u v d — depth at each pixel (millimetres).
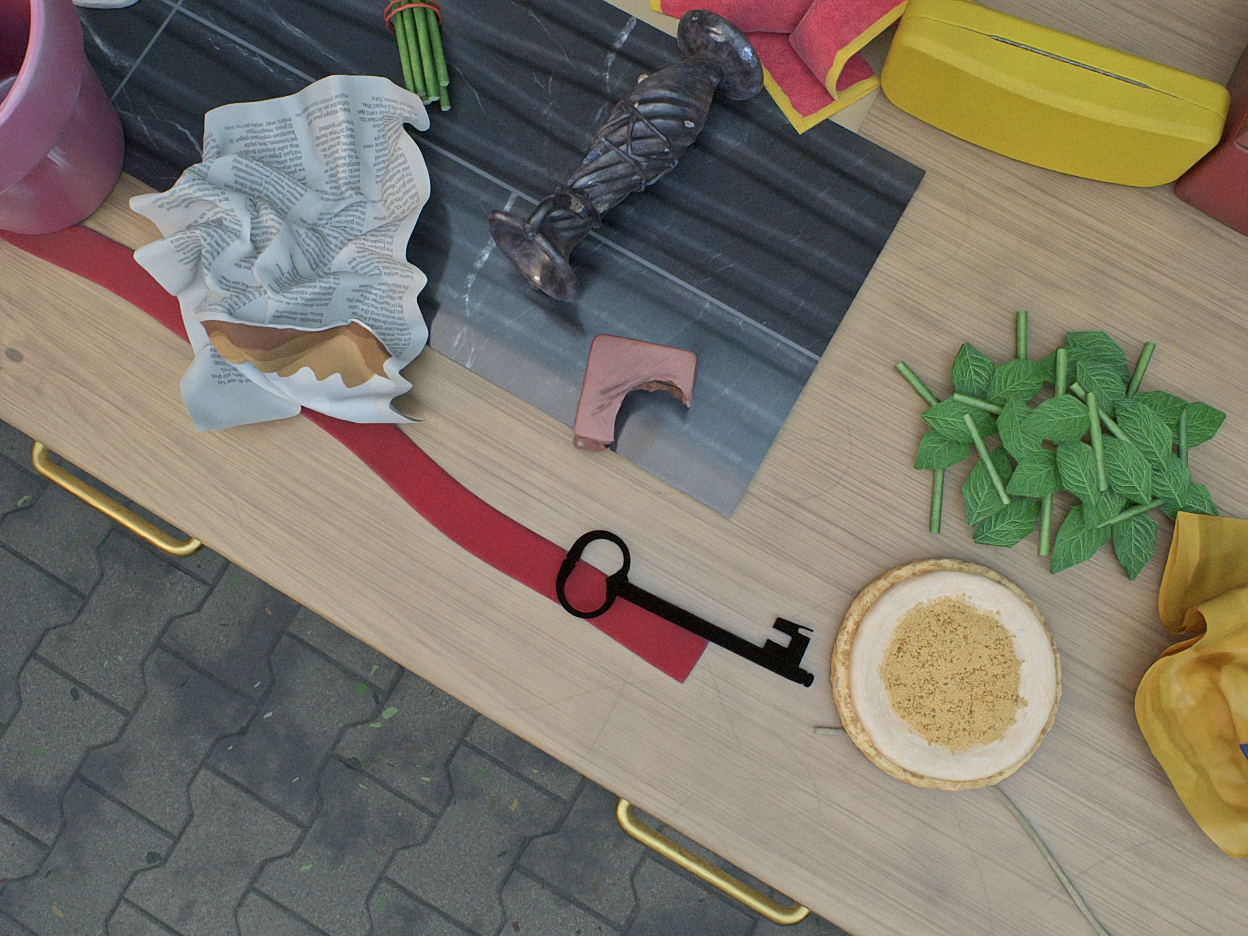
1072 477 513
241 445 545
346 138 541
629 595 522
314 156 561
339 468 542
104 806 1393
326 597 532
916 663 499
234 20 578
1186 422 532
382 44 574
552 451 542
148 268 527
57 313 557
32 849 1386
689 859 617
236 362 522
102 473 543
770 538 534
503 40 574
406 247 557
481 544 535
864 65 567
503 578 533
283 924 1368
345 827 1386
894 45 523
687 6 570
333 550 536
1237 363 545
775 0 545
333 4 578
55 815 1392
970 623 502
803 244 554
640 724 521
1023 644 502
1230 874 507
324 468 542
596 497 539
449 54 573
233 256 526
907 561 532
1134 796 513
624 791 517
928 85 531
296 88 571
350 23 576
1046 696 496
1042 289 552
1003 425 519
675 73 520
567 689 524
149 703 1412
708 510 537
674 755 519
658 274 553
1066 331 549
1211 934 503
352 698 1411
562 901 1369
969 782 500
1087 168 546
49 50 447
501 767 1396
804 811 514
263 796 1393
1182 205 558
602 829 1382
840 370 547
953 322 550
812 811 514
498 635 529
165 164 565
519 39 574
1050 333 549
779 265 553
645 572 533
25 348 554
